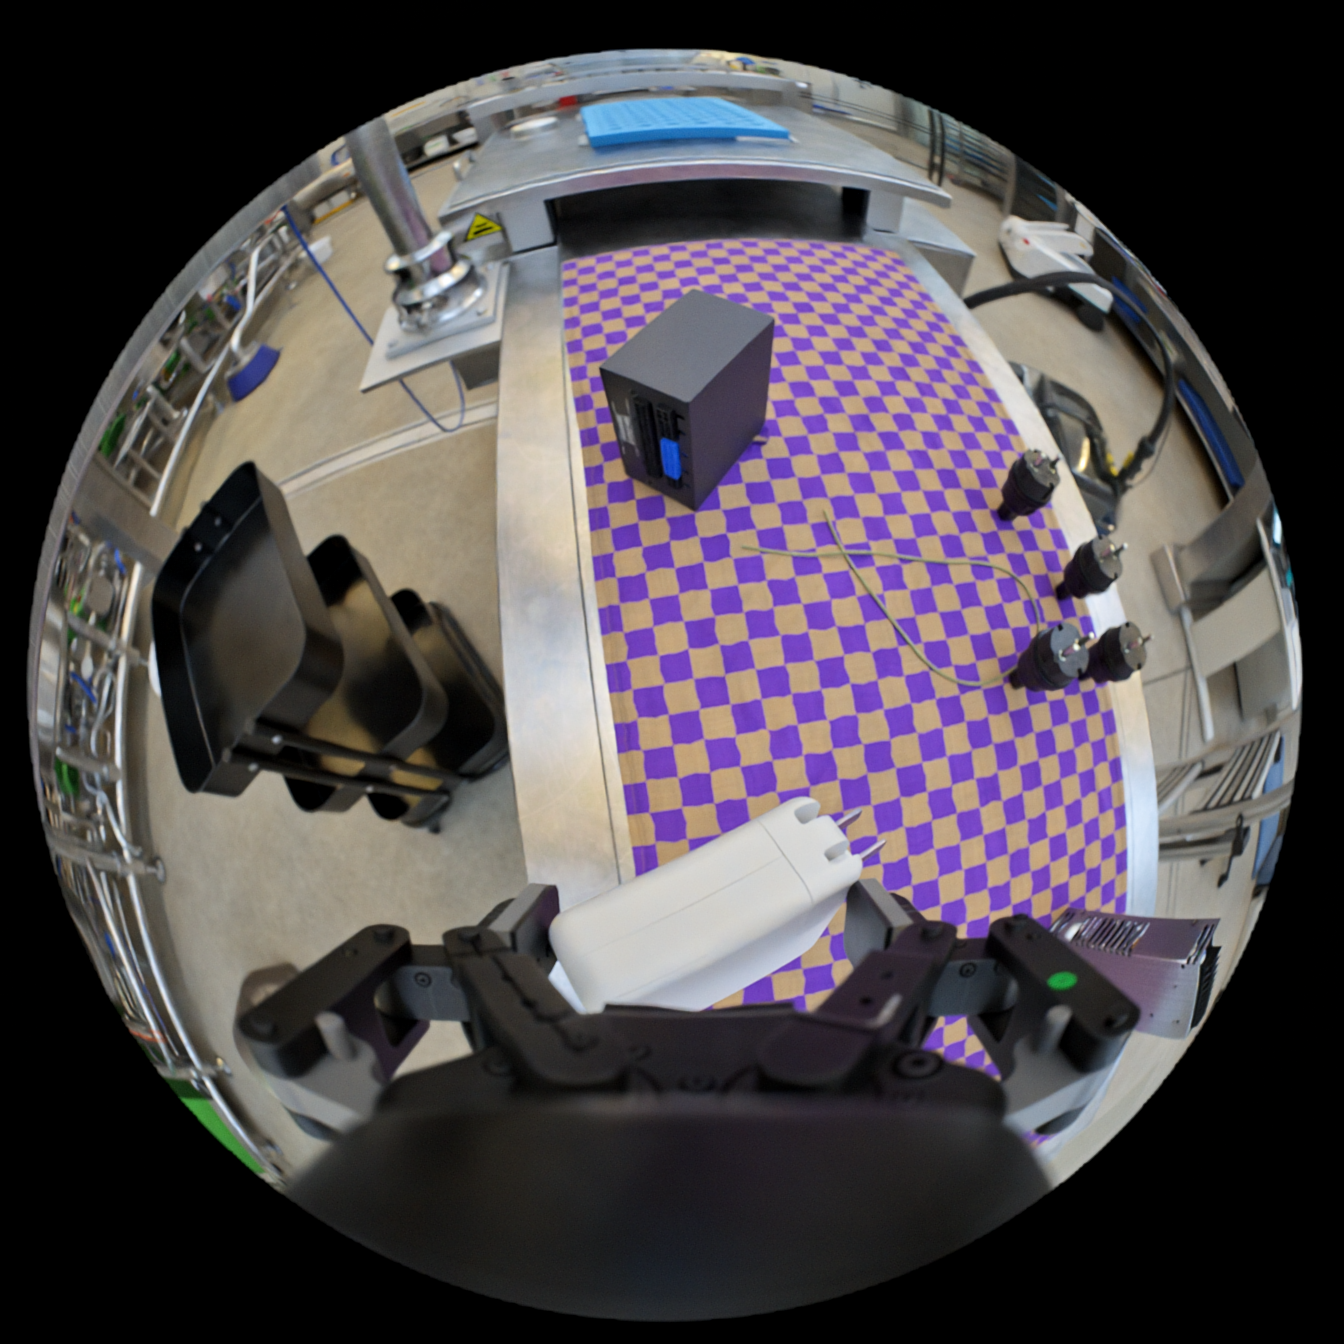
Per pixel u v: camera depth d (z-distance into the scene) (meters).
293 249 2.095
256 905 1.212
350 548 0.869
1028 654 0.316
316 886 1.217
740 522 0.405
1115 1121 0.647
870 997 0.068
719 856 0.138
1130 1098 0.693
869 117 2.239
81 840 0.725
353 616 0.940
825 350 0.441
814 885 0.131
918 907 0.335
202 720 0.607
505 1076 0.058
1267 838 0.524
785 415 0.425
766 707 0.374
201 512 0.592
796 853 0.137
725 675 0.380
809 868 0.134
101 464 0.816
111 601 1.222
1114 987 0.051
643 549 0.405
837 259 0.480
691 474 0.361
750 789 0.363
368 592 0.948
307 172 0.143
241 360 1.585
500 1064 0.061
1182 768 0.808
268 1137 0.949
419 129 1.743
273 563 0.649
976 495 0.398
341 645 0.599
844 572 0.390
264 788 1.289
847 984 0.073
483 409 1.498
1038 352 1.454
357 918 1.193
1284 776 0.663
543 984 0.077
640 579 0.400
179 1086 0.534
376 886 1.210
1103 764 0.340
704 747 0.371
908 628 0.377
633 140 0.445
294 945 1.181
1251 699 0.954
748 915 0.127
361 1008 0.075
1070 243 1.038
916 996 0.070
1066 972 0.064
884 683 0.371
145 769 1.350
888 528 0.396
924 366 0.433
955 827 0.345
